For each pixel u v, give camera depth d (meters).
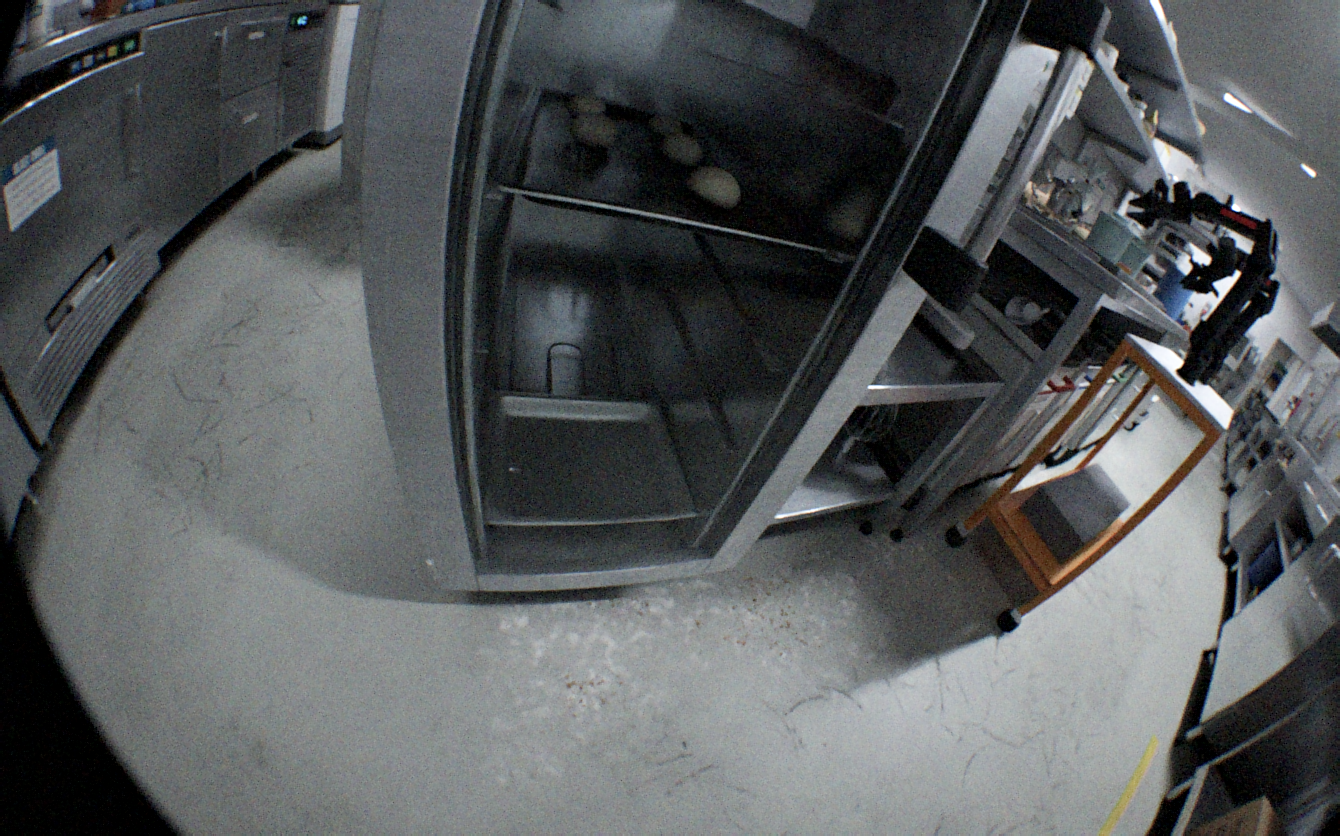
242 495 0.453
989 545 1.208
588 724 0.504
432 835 0.203
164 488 0.303
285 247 1.026
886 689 0.718
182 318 0.576
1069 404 1.258
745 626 0.785
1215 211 0.711
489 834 0.255
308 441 0.650
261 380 0.665
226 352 0.635
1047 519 0.983
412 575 0.582
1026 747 0.584
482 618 0.588
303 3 0.999
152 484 0.279
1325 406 1.986
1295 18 0.813
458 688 0.457
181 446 0.394
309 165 1.472
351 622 0.438
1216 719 0.396
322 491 0.592
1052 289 1.856
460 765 0.341
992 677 0.775
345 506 0.603
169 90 0.410
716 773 0.490
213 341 0.622
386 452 0.754
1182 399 0.660
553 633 0.628
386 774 0.254
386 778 0.248
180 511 0.310
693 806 0.422
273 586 0.380
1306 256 2.686
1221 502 2.217
